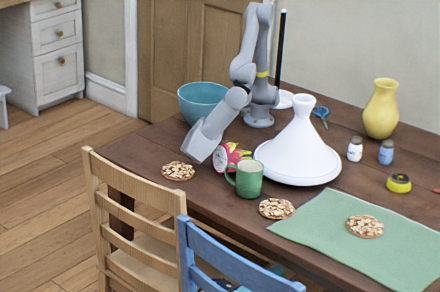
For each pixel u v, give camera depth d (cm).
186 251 181.0
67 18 416.1
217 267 172.0
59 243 319.0
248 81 211.8
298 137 217.2
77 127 416.2
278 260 203.7
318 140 219.4
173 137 245.2
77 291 290.8
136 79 414.9
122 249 217.3
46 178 367.0
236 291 190.2
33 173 371.3
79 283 295.1
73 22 421.4
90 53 436.9
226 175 214.6
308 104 213.1
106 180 205.9
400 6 286.3
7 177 367.9
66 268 303.6
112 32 415.9
